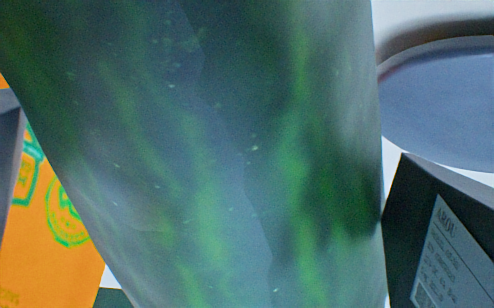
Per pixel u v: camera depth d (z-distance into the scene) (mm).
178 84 95
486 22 230
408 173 147
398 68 235
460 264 127
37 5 86
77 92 98
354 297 158
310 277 138
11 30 96
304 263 133
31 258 277
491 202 126
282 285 134
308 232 128
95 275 290
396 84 239
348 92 117
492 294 120
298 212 123
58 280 283
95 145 107
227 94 98
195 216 116
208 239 120
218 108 100
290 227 124
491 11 227
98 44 89
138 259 130
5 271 270
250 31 93
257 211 117
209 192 112
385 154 290
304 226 126
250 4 90
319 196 124
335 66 110
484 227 123
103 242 139
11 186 139
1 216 135
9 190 136
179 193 112
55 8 86
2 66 106
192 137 103
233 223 118
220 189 112
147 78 94
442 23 233
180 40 90
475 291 123
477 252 124
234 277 128
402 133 256
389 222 152
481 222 124
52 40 91
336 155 121
